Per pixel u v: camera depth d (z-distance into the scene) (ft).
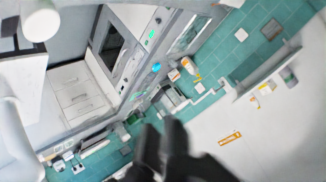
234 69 4.142
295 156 3.455
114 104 5.406
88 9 4.406
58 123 4.341
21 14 0.626
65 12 3.912
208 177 0.217
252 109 4.154
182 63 4.712
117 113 5.338
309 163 3.119
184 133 0.348
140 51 3.647
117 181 0.325
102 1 1.439
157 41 3.128
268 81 3.151
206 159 0.237
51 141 3.975
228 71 4.291
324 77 2.404
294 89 3.110
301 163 3.327
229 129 4.914
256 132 4.257
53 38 4.405
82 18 4.567
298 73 2.916
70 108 4.771
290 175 3.661
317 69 2.500
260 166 4.424
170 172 0.263
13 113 1.379
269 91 3.188
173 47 3.543
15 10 0.845
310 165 3.097
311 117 2.907
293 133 3.396
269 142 4.017
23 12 0.608
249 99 3.743
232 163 5.220
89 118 4.799
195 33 3.552
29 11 0.589
